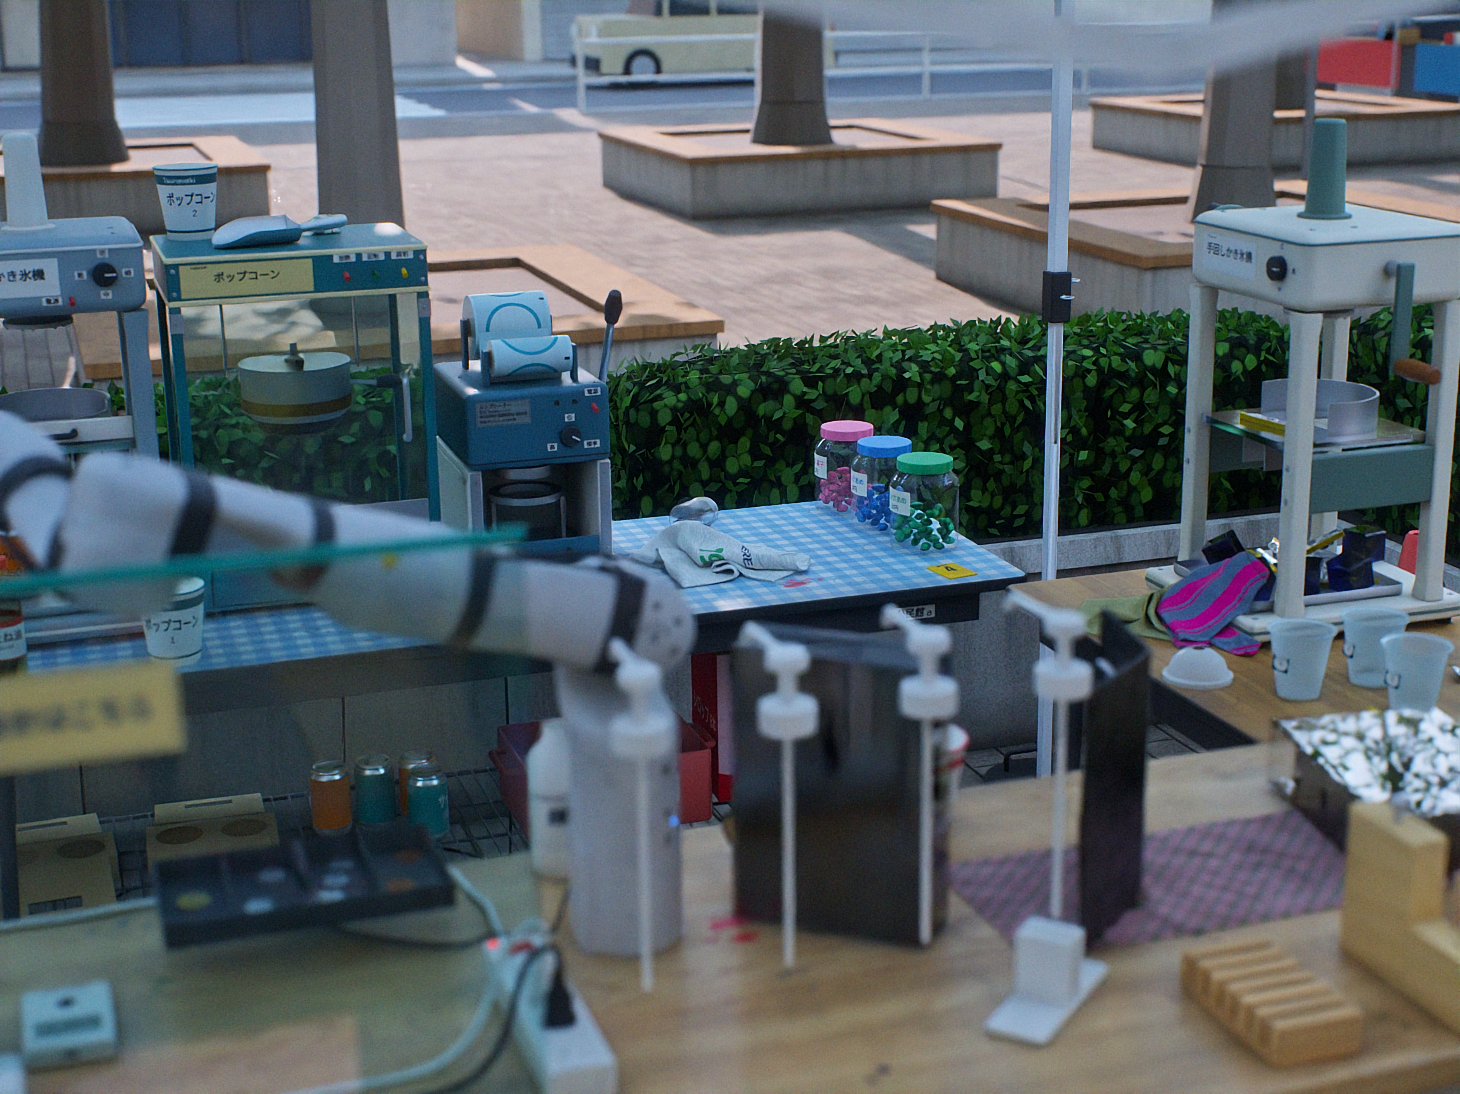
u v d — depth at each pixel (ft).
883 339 16.041
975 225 35.326
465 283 29.366
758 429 14.530
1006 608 5.865
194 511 4.941
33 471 5.260
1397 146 54.678
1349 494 10.365
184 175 11.123
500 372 11.395
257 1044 5.465
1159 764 7.232
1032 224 33.599
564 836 6.362
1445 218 33.605
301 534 5.107
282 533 5.086
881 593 11.429
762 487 14.642
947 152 47.184
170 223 11.243
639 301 26.852
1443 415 10.410
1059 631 5.554
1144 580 11.576
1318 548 11.017
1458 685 9.888
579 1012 5.400
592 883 5.872
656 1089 5.222
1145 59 2.846
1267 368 15.694
